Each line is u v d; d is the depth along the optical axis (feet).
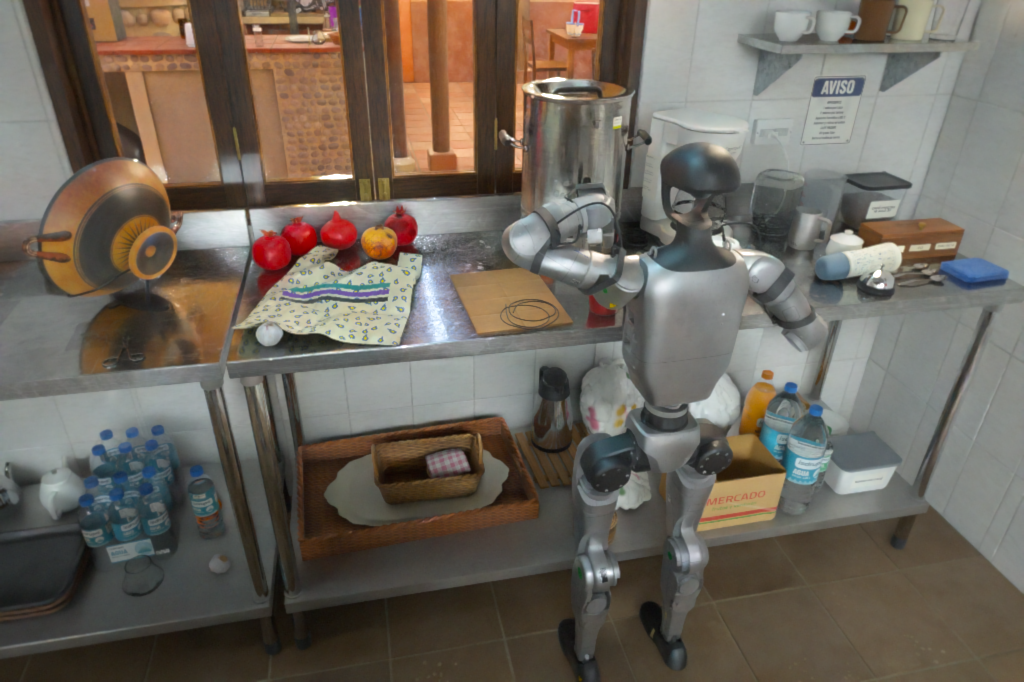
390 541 6.144
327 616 6.300
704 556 5.372
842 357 8.323
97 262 4.657
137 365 4.383
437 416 7.520
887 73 6.600
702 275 3.985
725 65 6.289
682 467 5.132
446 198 6.236
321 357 4.557
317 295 5.137
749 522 6.461
